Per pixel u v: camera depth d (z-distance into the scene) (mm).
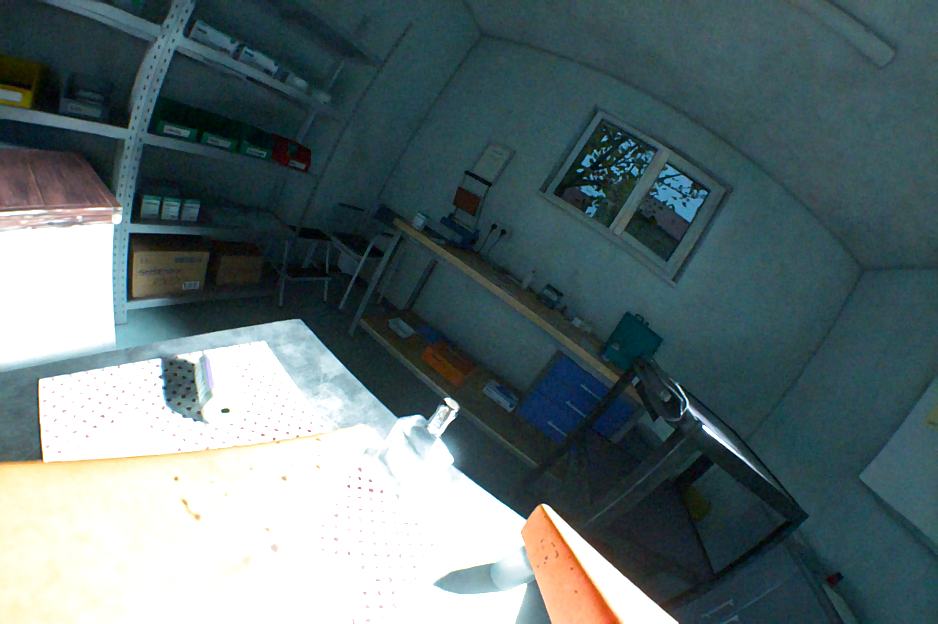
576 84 1772
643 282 1847
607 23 1164
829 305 1267
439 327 2472
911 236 593
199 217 1066
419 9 1387
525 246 2124
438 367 1882
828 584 435
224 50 649
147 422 201
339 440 64
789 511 476
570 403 1483
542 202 2031
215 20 660
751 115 1064
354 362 1778
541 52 1809
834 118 626
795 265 1364
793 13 415
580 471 898
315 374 447
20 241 196
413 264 2486
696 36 866
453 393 1782
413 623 206
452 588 262
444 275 2393
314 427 357
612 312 1957
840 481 728
